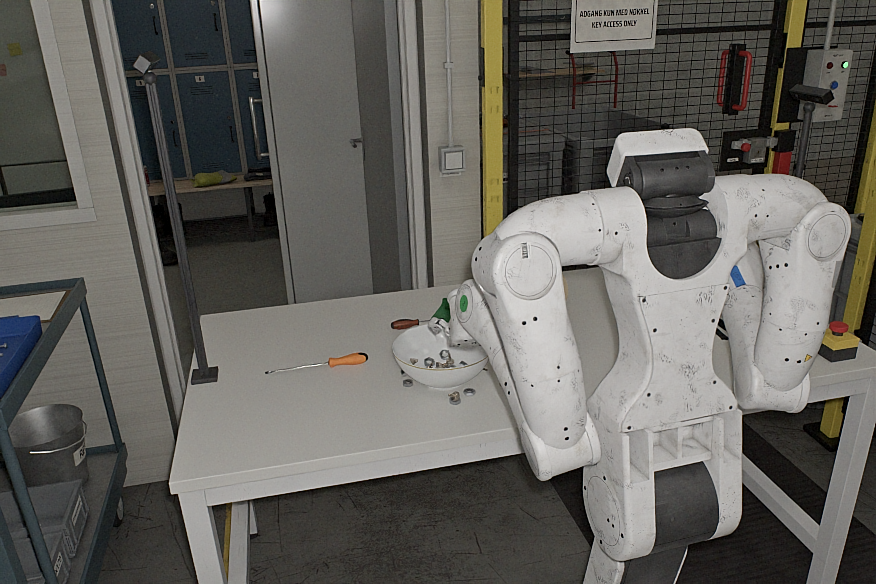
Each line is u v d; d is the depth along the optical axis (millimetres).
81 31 1990
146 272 2385
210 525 1377
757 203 964
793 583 2017
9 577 1354
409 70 2230
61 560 1783
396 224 2546
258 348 1814
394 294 2111
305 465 1361
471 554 2187
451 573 2117
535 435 957
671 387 1005
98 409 2427
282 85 3320
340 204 3599
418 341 1681
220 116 5062
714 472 1053
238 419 1505
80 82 2038
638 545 1031
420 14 2218
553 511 2354
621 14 2253
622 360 1061
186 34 4811
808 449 2607
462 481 2520
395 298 2082
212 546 1396
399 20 2199
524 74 5721
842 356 1628
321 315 1990
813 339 1038
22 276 2204
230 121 5090
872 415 1674
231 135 5083
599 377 1611
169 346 2391
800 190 990
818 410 2844
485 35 2184
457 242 2500
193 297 1591
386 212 2752
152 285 2299
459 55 2257
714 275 974
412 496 2455
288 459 1366
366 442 1409
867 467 2494
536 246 891
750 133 2520
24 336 1793
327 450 1389
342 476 1402
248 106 5080
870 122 2651
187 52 4855
